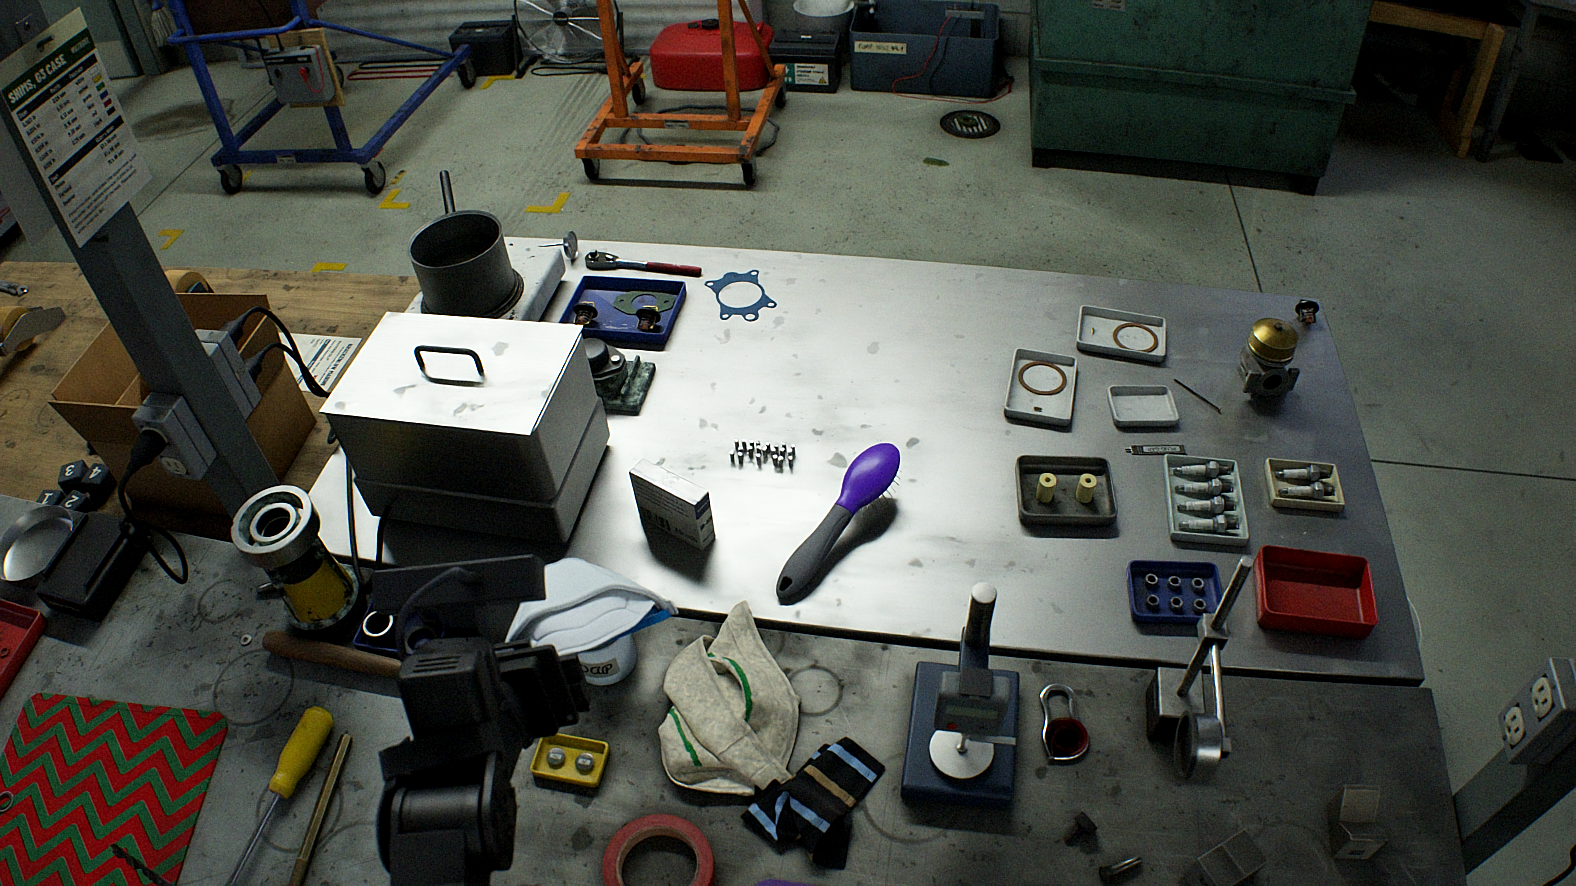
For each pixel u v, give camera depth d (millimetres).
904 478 1261
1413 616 1724
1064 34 3049
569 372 1157
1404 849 858
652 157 3350
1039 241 3123
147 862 911
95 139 854
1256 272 2966
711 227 3267
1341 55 2869
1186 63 3024
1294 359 1377
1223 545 1151
